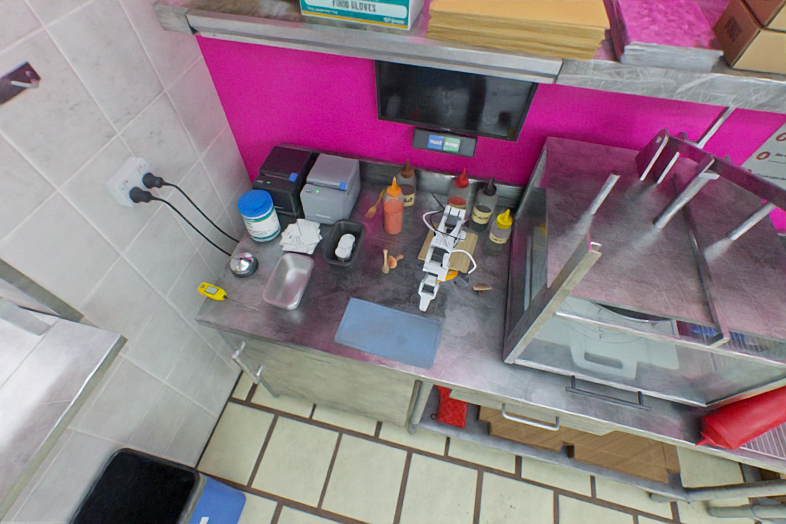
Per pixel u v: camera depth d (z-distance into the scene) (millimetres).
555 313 746
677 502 1599
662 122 1003
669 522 1559
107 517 1147
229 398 1835
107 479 1119
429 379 1005
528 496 1606
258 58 1149
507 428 1483
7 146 732
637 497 1607
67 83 814
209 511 1229
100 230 964
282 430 1753
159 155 1102
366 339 1057
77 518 1045
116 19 891
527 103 966
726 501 1603
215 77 1244
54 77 787
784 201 541
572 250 805
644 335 728
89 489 1109
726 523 1559
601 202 837
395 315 1101
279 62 1143
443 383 1003
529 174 1244
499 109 1002
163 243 1193
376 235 1275
